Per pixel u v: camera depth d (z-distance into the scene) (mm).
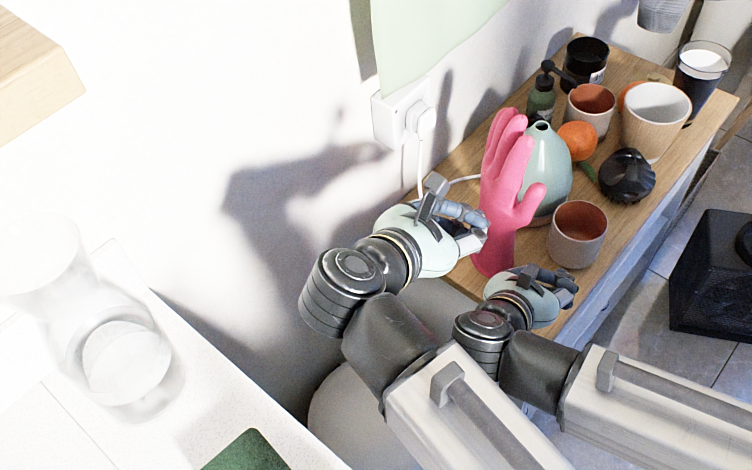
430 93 1004
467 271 1020
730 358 1567
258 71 688
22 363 626
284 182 828
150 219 677
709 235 1427
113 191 620
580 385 586
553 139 961
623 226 1051
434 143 1105
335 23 745
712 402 515
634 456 580
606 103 1147
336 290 516
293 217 886
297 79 744
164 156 647
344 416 1145
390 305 514
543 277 831
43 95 297
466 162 1155
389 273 562
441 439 448
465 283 1007
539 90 1113
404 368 481
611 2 1422
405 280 604
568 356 611
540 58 1274
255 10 641
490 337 639
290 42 703
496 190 868
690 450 530
